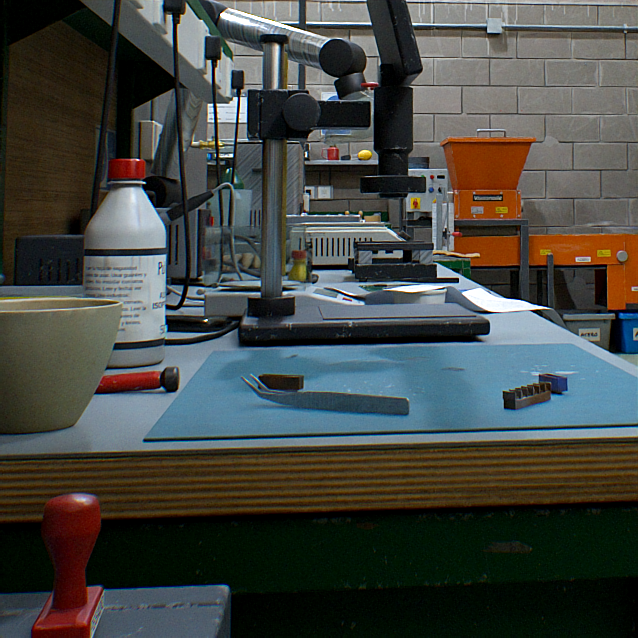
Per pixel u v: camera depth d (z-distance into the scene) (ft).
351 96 8.265
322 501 1.962
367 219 23.516
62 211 6.366
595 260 24.108
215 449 1.951
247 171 10.355
